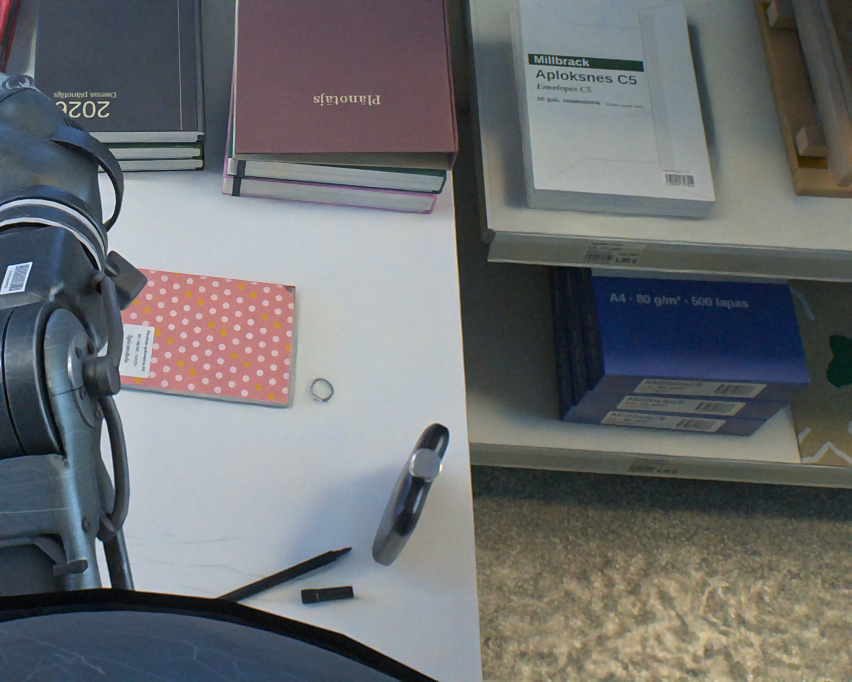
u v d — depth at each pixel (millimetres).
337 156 1140
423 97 1138
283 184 1177
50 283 527
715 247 1223
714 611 1543
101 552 1032
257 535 1036
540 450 1510
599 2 1331
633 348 1405
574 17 1322
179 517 1045
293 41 1188
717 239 1224
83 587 484
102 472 522
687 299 1433
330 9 1201
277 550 1029
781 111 1287
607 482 1629
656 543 1587
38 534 488
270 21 1203
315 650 118
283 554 1027
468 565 1019
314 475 1060
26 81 710
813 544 1581
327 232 1177
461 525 1035
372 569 1019
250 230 1180
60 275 533
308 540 1032
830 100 1227
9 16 1278
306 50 1181
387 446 1071
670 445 1505
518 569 1576
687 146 1239
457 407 1087
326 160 1138
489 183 1263
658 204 1222
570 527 1601
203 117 1168
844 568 1564
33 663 104
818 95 1252
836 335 1567
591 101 1268
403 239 1171
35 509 488
